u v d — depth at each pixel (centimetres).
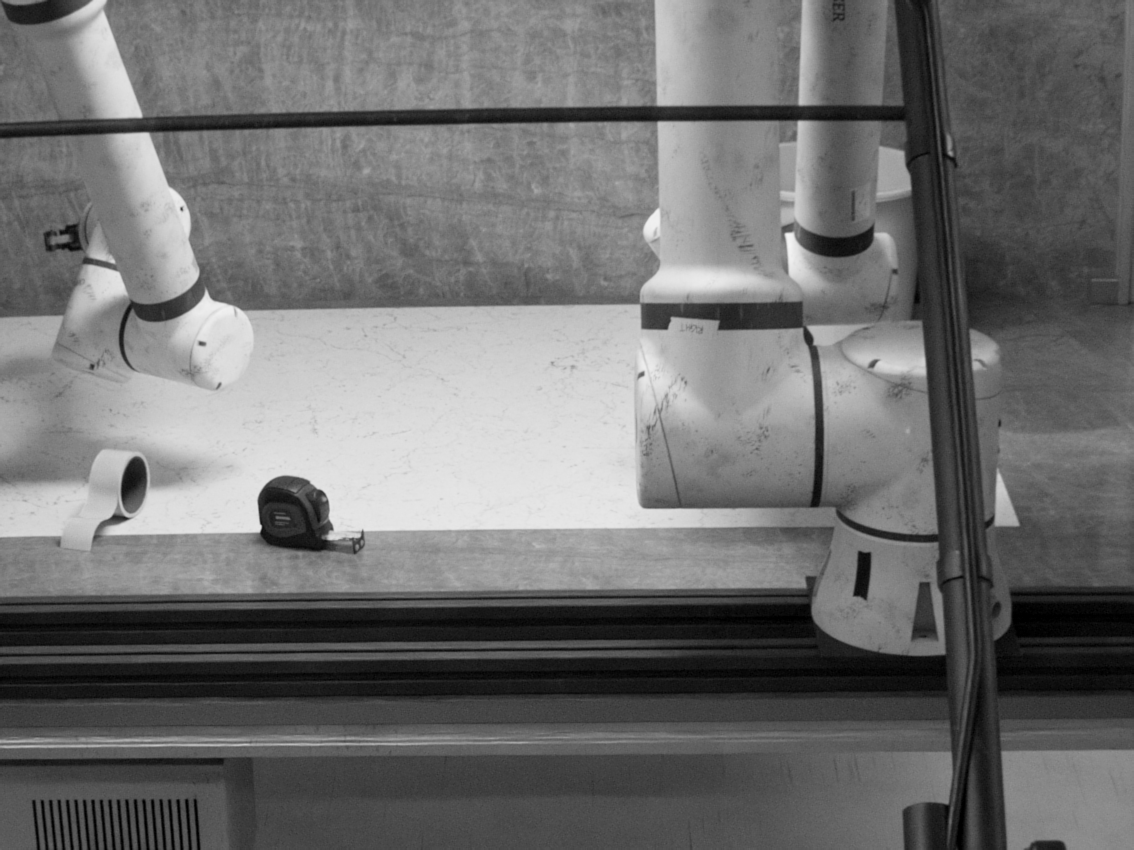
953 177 133.9
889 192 353.9
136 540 323.5
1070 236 390.2
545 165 390.6
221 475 340.6
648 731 284.4
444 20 382.4
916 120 134.9
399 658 282.7
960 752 122.9
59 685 286.0
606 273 396.9
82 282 336.6
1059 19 376.8
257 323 392.6
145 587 311.3
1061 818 360.4
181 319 325.6
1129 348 373.1
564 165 390.4
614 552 315.3
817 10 281.2
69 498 335.9
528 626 294.3
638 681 282.2
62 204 396.8
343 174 392.8
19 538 325.5
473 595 295.8
